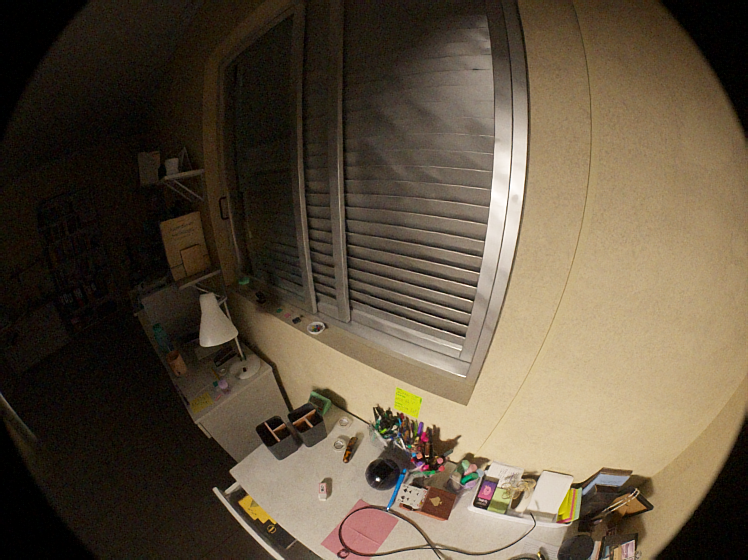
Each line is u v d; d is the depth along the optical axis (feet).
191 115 2.368
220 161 2.579
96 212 5.863
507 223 1.146
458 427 1.624
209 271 3.064
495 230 1.342
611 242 0.702
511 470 1.407
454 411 1.582
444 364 1.802
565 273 0.883
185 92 2.341
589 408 0.944
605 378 0.852
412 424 1.863
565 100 0.600
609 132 0.538
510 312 1.111
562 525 0.796
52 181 3.189
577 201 0.749
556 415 1.100
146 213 8.790
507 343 1.174
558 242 0.862
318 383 2.609
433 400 1.659
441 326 1.867
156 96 3.619
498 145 1.134
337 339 2.244
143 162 3.511
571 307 0.907
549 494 1.084
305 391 2.962
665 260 0.526
